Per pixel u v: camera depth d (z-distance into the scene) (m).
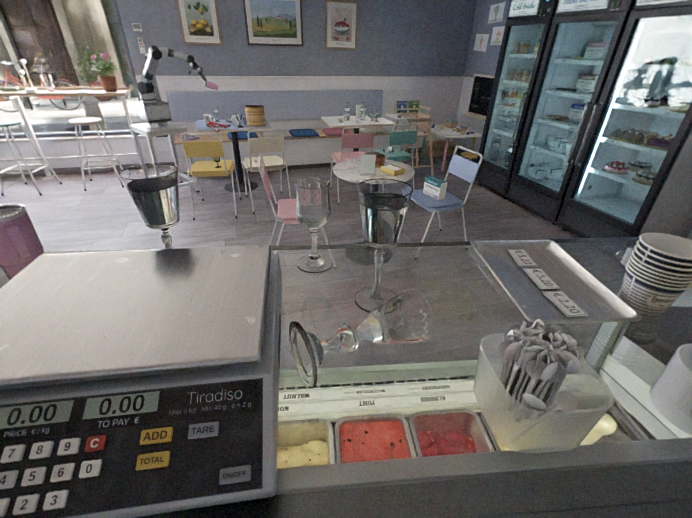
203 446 0.319
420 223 3.657
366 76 5.276
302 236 3.349
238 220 3.619
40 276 0.454
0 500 0.286
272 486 0.310
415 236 3.402
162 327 0.379
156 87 3.856
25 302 0.409
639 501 0.349
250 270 0.477
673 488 0.360
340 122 4.329
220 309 0.406
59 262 0.484
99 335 0.366
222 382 0.347
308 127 5.339
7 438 0.309
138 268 0.475
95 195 4.102
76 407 0.325
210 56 4.581
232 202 4.023
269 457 0.320
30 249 0.587
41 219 3.530
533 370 0.365
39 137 4.499
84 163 4.731
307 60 4.940
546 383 0.367
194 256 0.505
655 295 0.556
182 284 0.446
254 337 0.369
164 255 0.505
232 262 0.494
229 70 4.718
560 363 0.350
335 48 4.953
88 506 0.291
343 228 3.516
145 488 0.300
